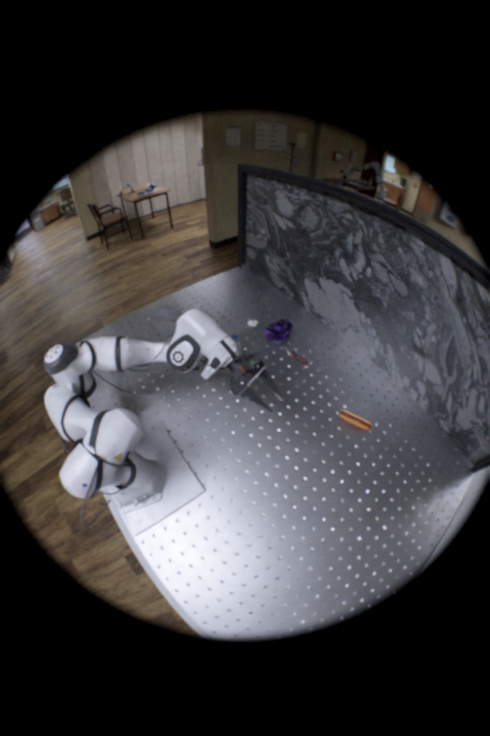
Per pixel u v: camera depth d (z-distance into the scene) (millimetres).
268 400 975
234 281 1462
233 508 734
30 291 2805
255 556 640
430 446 836
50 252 3672
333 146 2743
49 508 1201
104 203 3476
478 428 689
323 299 1162
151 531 674
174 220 3945
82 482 414
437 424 895
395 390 1004
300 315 1280
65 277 2912
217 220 2821
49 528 1112
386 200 4606
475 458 734
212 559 632
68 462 422
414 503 705
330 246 944
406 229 623
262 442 872
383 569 573
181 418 924
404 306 805
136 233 3660
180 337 610
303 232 1016
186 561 623
